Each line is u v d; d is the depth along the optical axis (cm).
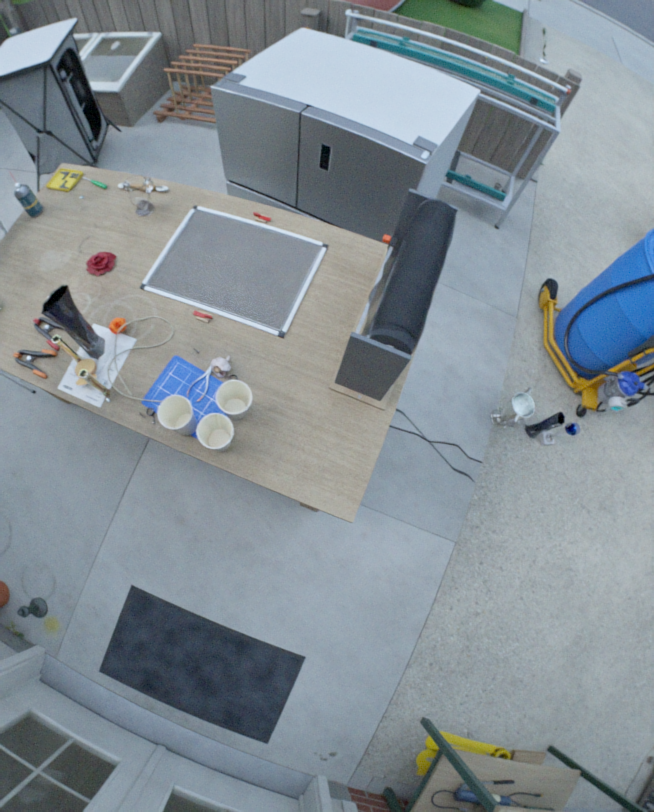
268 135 142.5
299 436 114.0
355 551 190.0
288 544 190.8
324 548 190.4
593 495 194.5
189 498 195.6
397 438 201.9
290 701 174.1
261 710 172.7
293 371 118.2
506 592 184.3
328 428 114.4
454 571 187.2
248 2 182.4
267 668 177.4
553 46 311.1
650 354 154.6
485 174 244.5
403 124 124.0
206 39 218.8
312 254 127.2
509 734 166.9
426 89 130.5
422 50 158.6
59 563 188.0
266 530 192.3
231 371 118.2
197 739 168.8
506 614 181.8
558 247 230.9
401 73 133.1
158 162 245.3
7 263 128.8
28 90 165.8
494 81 152.2
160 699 173.5
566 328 186.4
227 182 183.5
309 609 184.1
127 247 128.7
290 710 173.0
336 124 123.4
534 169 178.8
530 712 169.2
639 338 149.2
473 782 109.9
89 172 138.2
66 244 129.8
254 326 120.5
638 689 167.9
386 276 100.7
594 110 277.8
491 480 196.9
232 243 128.4
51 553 189.1
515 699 171.4
